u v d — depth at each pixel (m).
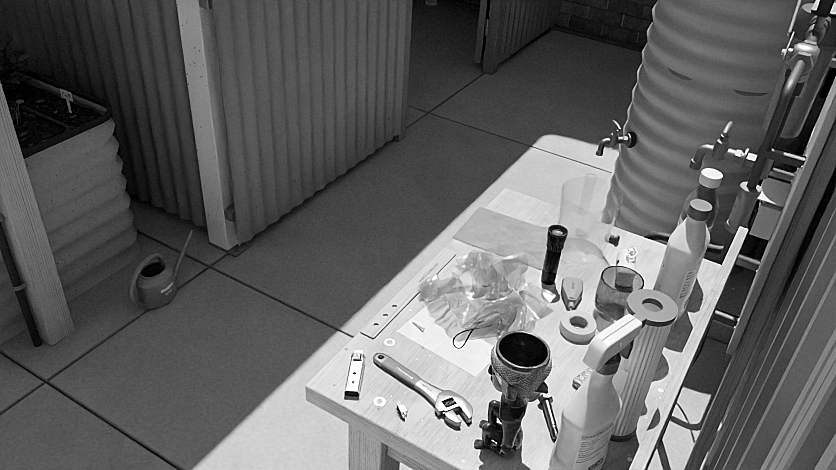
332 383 1.193
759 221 1.845
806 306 1.053
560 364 1.255
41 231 2.199
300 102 2.819
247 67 2.477
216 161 2.601
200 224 2.879
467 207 3.186
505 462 1.086
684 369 1.122
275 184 2.843
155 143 2.761
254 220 2.830
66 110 2.555
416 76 4.267
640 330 0.955
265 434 2.156
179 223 2.976
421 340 1.283
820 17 1.599
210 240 2.861
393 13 3.154
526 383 0.977
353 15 2.900
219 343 2.444
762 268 1.501
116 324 2.490
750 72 2.265
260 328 2.512
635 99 2.631
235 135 2.552
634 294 1.026
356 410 1.150
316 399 1.188
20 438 2.098
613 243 1.551
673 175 2.537
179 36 2.419
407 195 3.237
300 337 2.487
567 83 4.303
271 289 2.679
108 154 2.494
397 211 3.131
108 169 2.526
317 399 1.186
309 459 2.093
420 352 1.260
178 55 2.469
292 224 3.013
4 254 2.161
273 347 2.443
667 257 1.283
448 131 3.741
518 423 1.028
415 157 3.510
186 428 2.157
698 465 1.866
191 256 2.811
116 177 2.576
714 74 2.297
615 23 4.772
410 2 3.249
